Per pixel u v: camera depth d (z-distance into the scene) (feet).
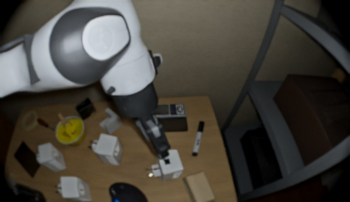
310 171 0.908
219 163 1.599
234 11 1.327
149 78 0.839
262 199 3.433
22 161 1.364
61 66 0.390
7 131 1.838
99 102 2.076
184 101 2.139
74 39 0.379
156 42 1.577
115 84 0.767
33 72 0.408
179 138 1.789
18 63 0.452
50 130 1.732
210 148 1.715
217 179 1.481
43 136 1.660
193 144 1.745
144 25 1.405
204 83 2.120
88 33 0.411
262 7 1.265
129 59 0.723
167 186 1.430
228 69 1.955
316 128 1.087
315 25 0.769
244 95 2.133
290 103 1.469
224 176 1.501
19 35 1.109
